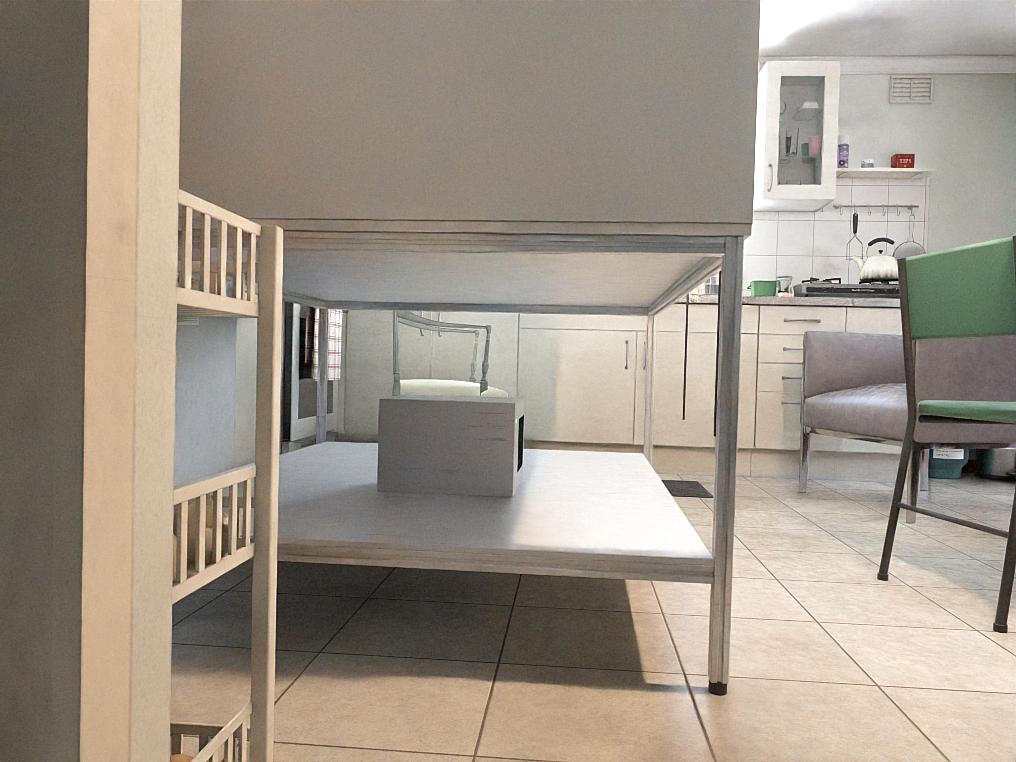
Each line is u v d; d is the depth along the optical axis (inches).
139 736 22.83
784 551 90.22
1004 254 65.25
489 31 49.57
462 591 70.96
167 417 23.87
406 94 50.18
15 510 20.03
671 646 58.35
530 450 109.60
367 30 50.33
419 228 50.55
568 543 52.81
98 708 20.78
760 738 44.12
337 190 50.78
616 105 48.90
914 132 168.48
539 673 52.56
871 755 42.50
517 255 60.40
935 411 76.38
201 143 51.60
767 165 158.57
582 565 50.45
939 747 43.63
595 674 52.65
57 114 19.67
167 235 23.56
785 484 143.95
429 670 52.56
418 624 61.71
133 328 21.90
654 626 62.77
